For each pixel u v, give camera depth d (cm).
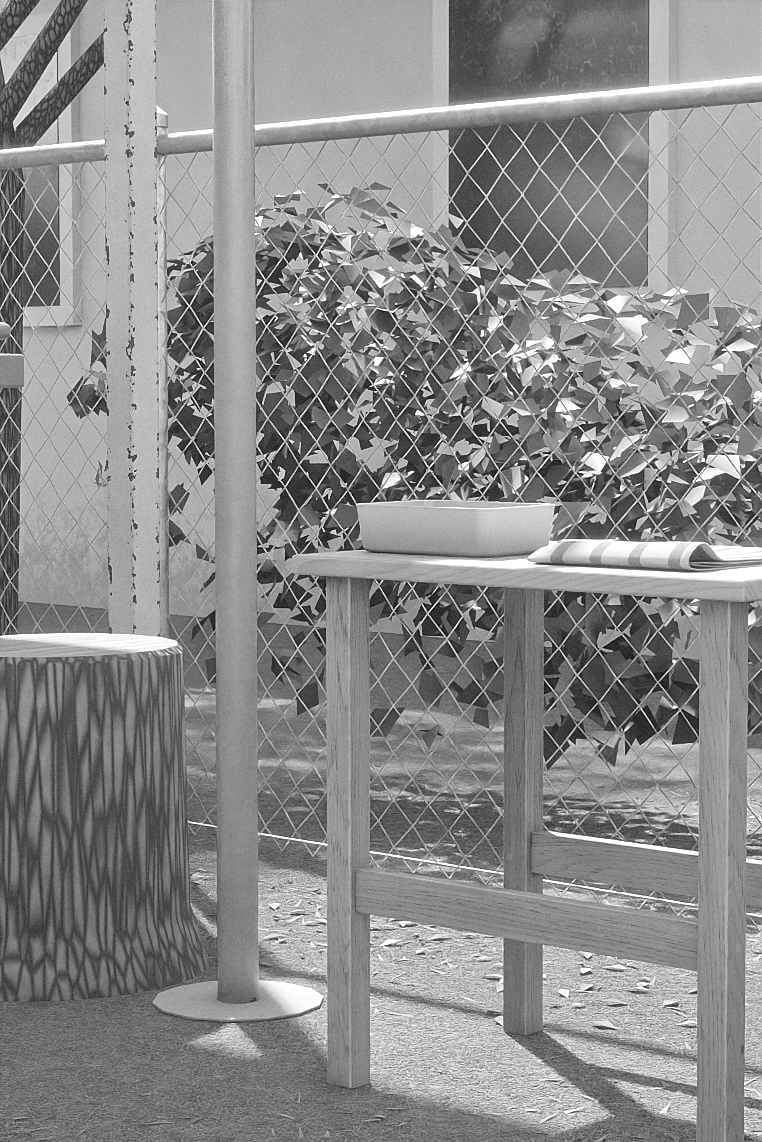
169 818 350.1
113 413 413.0
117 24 407.7
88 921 341.5
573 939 275.1
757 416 473.5
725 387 459.9
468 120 383.1
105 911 342.3
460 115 383.9
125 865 344.0
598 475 471.7
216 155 328.6
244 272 329.0
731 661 259.8
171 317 502.4
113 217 410.6
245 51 327.3
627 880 309.7
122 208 409.1
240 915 334.2
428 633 476.7
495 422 518.9
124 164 408.2
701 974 263.6
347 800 293.7
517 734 318.2
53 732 339.0
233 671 332.0
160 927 348.6
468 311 440.0
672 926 266.7
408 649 516.8
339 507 471.8
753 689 430.1
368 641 294.7
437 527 290.6
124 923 344.2
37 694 338.8
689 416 439.3
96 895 341.7
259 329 556.3
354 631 292.8
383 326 452.9
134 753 344.2
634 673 429.3
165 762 349.2
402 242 458.8
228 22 326.5
